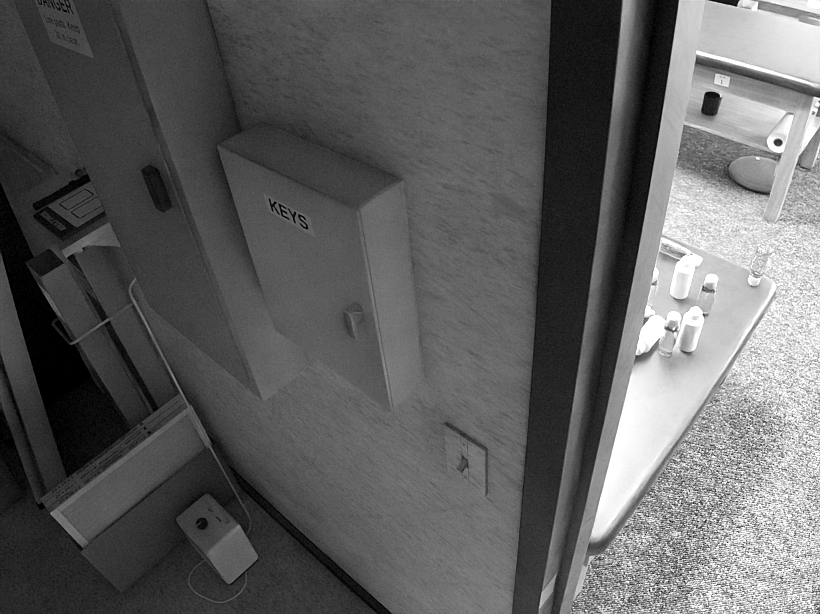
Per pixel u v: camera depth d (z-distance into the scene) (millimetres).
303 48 617
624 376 665
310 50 611
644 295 593
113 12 633
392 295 695
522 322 625
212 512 1927
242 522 2159
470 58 484
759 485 2061
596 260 504
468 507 973
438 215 622
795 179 3303
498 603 1132
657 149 460
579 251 503
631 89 422
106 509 1828
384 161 632
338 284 703
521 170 514
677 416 1727
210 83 734
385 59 548
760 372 2403
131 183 884
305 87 652
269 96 708
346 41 569
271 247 770
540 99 461
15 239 2244
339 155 673
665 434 1689
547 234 518
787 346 2481
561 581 983
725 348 1882
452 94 518
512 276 597
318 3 564
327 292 733
